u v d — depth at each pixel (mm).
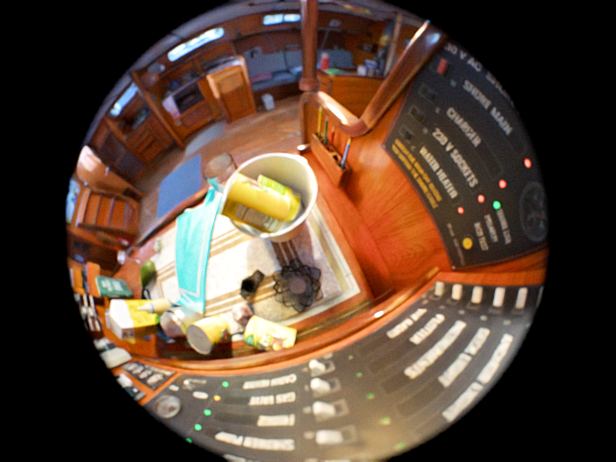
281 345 247
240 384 105
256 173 315
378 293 343
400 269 305
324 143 356
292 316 331
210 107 1513
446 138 94
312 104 313
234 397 78
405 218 235
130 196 1214
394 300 178
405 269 285
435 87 62
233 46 761
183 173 1496
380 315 168
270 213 231
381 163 233
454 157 97
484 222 83
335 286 345
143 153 1296
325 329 321
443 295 123
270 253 368
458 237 130
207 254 358
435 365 50
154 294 322
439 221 158
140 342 240
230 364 148
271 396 83
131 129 826
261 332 256
